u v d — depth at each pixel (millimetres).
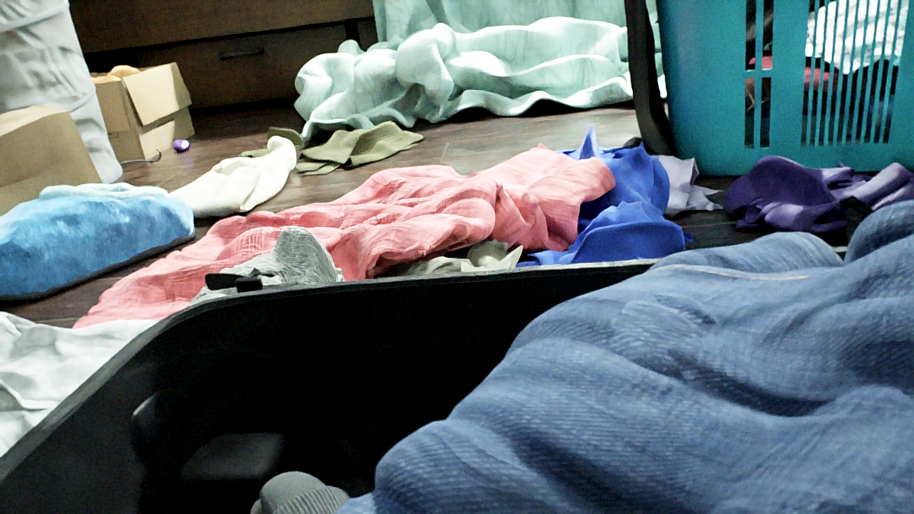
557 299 437
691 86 1008
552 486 223
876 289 246
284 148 1408
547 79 1726
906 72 914
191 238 1095
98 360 718
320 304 453
